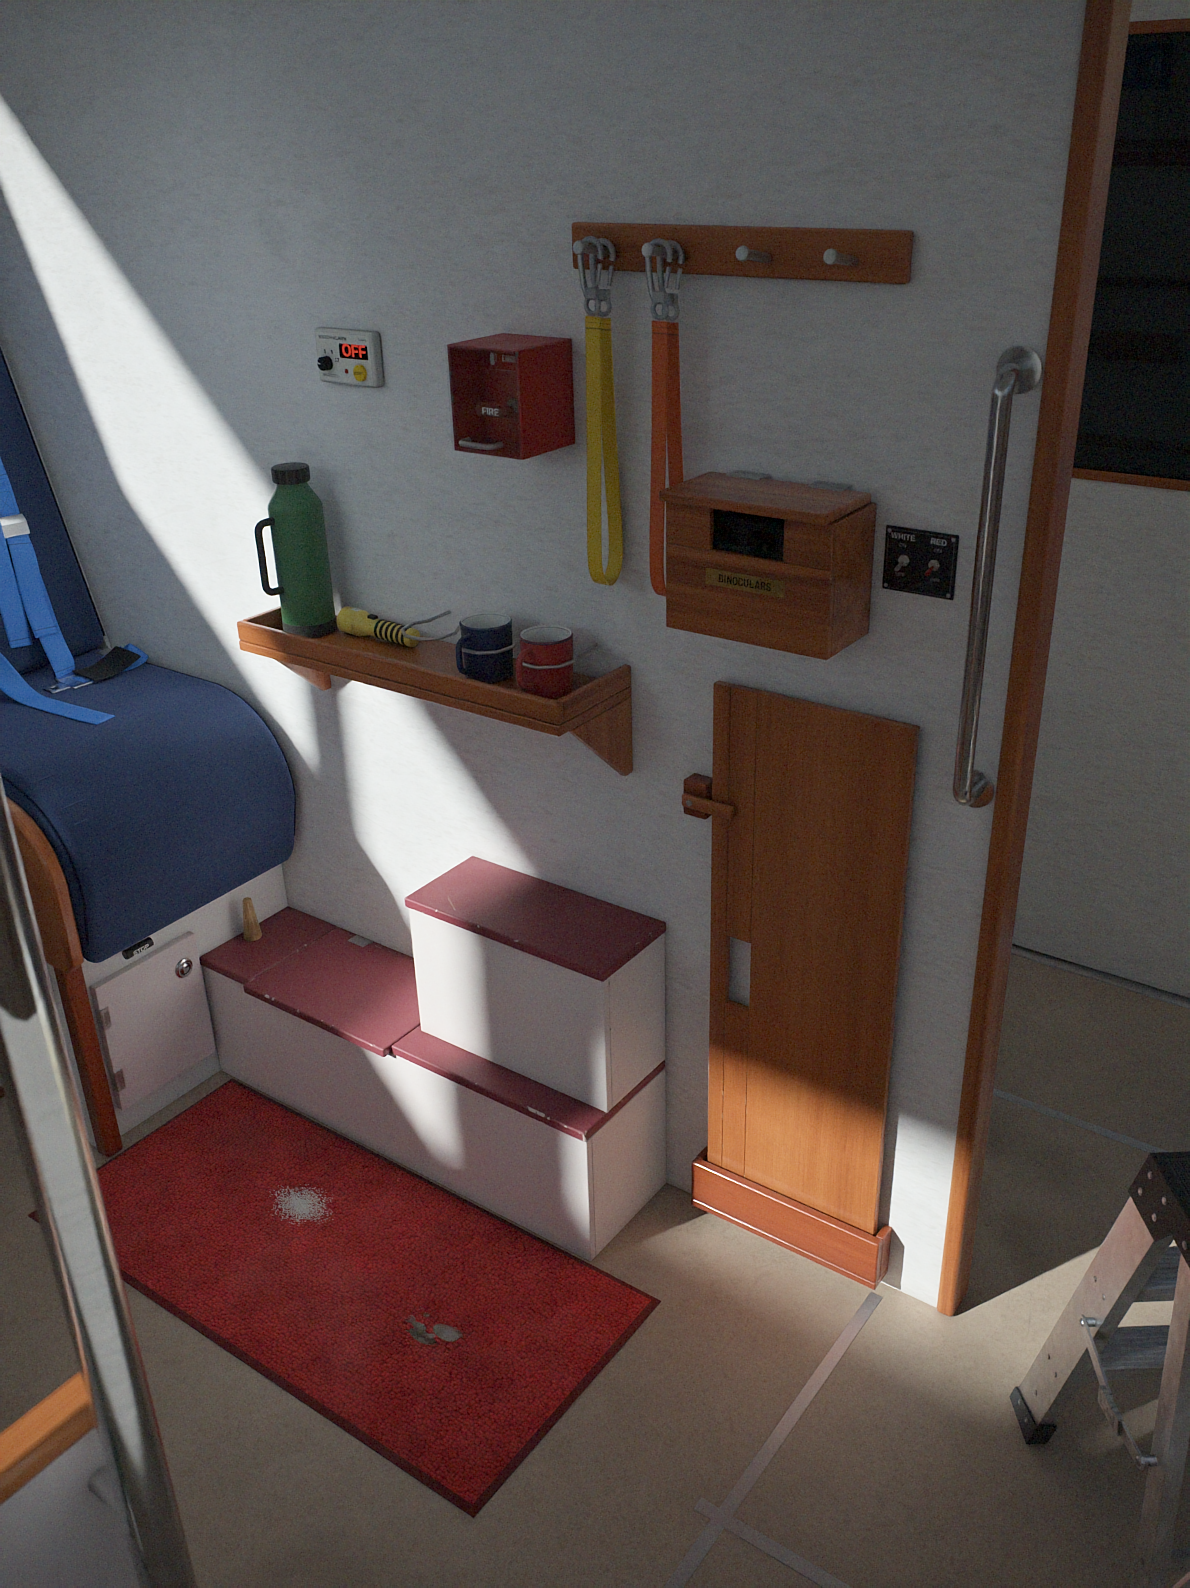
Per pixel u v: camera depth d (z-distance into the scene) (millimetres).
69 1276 847
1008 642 1771
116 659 2825
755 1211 2382
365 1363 2207
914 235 1645
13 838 736
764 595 1811
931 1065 2103
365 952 2780
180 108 2262
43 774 2413
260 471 2484
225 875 2668
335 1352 2228
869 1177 2226
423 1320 2283
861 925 2043
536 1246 2426
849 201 1675
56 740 2509
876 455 1779
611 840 2319
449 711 2432
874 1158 2204
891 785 1920
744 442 1885
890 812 1938
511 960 2310
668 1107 2490
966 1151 2112
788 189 1714
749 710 2014
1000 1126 2689
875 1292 2322
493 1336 2249
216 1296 2341
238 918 2847
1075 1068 2845
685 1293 2330
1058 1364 1962
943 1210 2199
